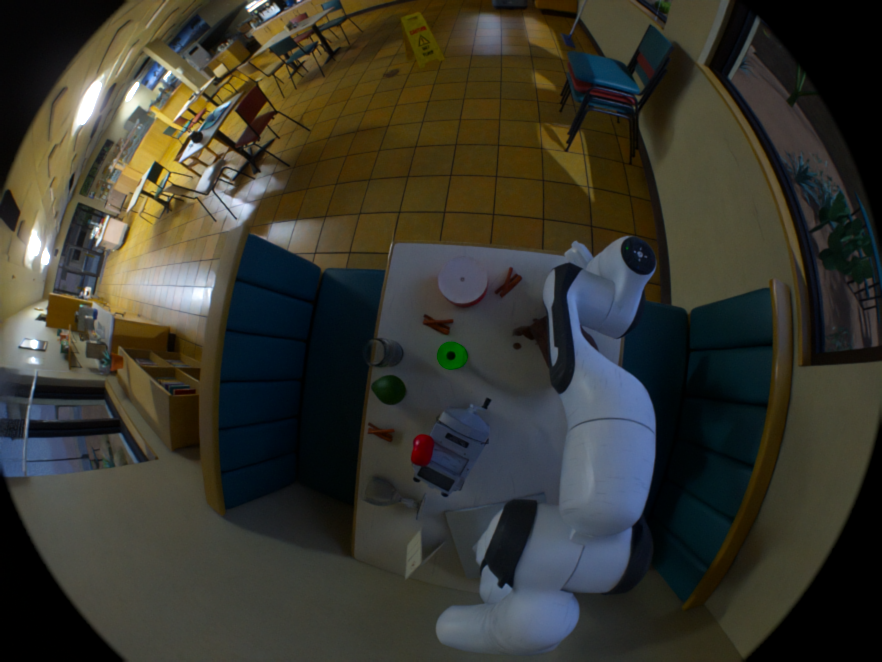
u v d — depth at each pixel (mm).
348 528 888
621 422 214
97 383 1062
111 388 1081
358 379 1083
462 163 1592
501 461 652
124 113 3110
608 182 1352
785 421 281
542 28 1621
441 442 555
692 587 298
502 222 1486
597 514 172
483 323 705
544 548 204
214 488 672
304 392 1140
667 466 824
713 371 613
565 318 340
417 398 723
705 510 447
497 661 307
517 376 670
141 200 3845
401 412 728
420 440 515
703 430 602
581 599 510
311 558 650
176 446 944
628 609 391
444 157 1629
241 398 820
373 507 715
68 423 475
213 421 693
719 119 440
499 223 1490
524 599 188
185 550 410
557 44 1551
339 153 1865
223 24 2504
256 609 344
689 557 400
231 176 2293
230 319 763
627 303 356
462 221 1543
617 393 239
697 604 236
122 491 431
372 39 2182
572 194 1403
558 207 1417
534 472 627
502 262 711
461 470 549
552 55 1546
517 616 171
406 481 702
